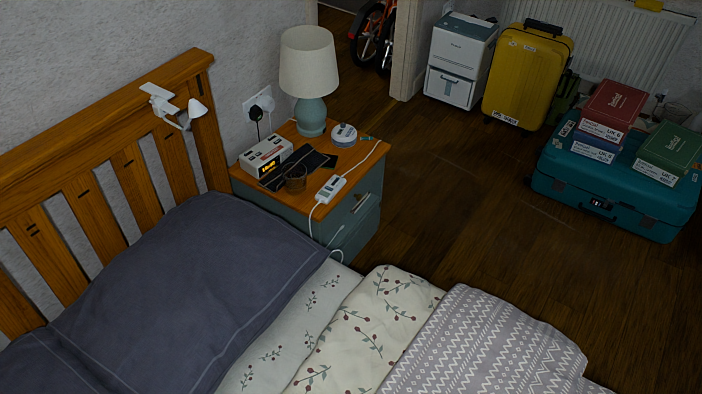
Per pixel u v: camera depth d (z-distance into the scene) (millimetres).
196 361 1152
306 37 1784
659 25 2636
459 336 1218
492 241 2312
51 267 1287
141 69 1343
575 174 2329
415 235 2326
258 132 1876
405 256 2240
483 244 2299
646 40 2705
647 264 2243
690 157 2177
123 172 1358
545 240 2324
